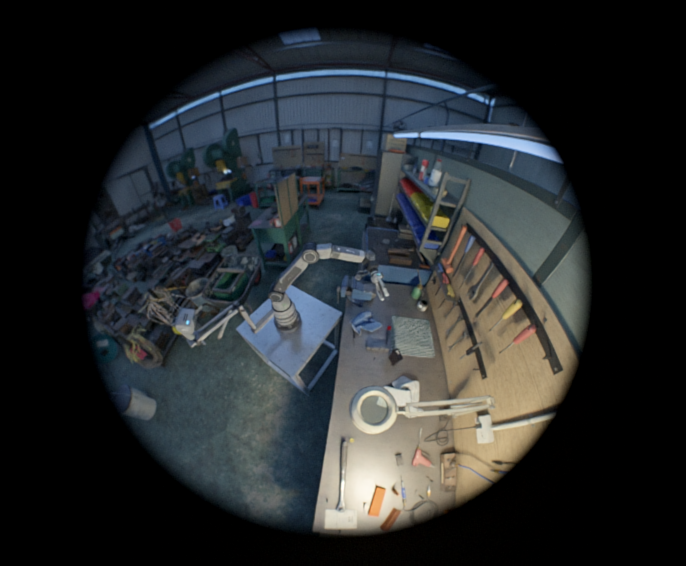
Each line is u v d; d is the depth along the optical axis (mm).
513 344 488
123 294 1450
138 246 3007
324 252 778
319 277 2778
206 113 4340
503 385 481
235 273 2072
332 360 1843
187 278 2026
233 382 1580
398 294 1418
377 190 2328
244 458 1059
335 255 795
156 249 2678
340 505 452
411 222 1550
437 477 517
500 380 505
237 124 4824
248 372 1682
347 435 719
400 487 509
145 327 1328
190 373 1565
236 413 1356
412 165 1831
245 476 938
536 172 2334
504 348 500
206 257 2657
